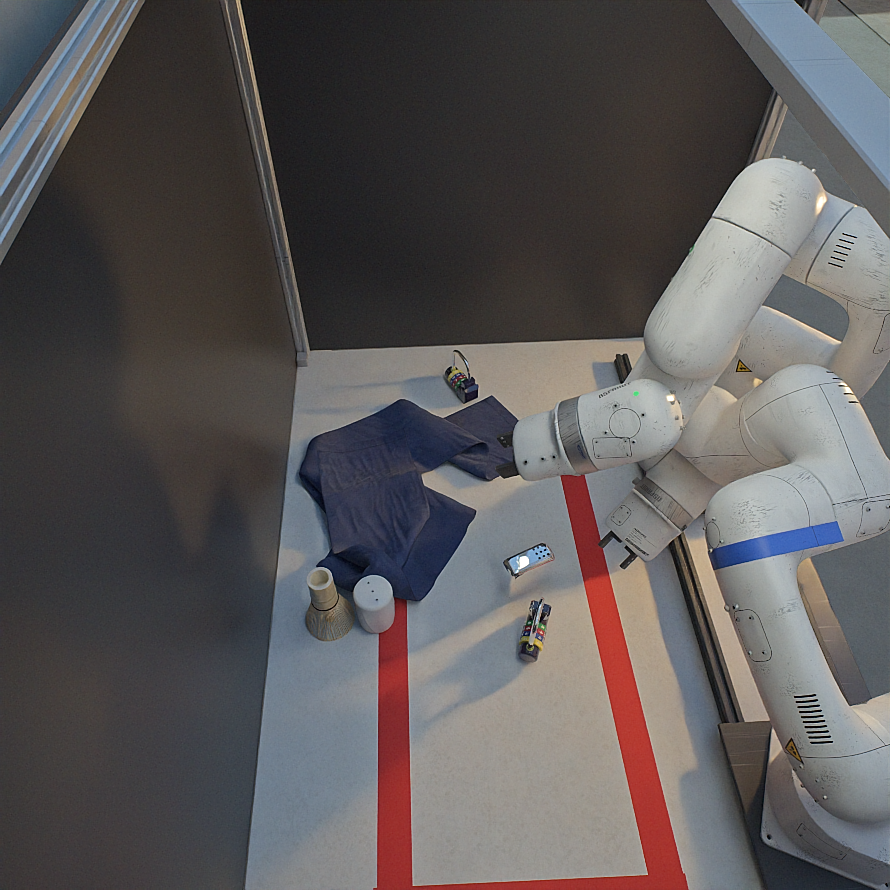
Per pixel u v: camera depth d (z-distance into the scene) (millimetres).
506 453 1099
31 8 488
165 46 612
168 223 599
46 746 372
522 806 787
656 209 1067
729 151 1001
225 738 698
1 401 346
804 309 2590
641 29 870
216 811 658
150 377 542
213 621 675
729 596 591
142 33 558
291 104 916
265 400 954
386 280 1140
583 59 893
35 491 373
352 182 1005
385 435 1116
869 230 626
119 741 460
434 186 1017
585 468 691
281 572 972
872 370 726
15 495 354
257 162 954
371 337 1232
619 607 937
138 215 533
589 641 908
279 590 955
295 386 1196
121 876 454
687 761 816
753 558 564
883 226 295
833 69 358
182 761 574
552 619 927
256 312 923
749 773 783
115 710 456
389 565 906
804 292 2651
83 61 407
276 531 987
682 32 875
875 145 310
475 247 1101
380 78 898
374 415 1149
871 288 630
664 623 923
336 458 1082
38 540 374
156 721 524
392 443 1106
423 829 772
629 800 790
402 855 757
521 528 1015
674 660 892
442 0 833
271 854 758
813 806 693
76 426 421
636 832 770
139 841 484
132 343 511
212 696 662
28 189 343
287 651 901
